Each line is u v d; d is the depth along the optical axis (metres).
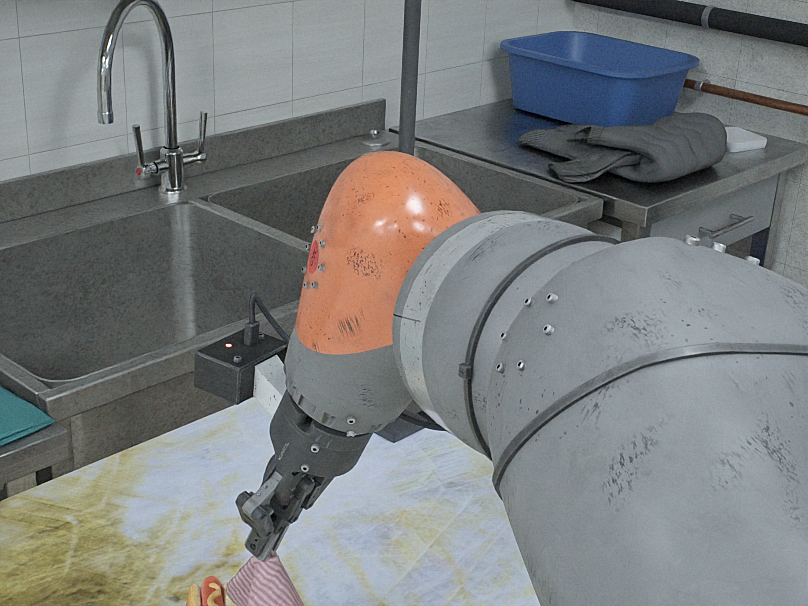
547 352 0.443
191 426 1.493
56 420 1.551
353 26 2.564
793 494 0.392
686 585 0.379
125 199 2.211
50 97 2.096
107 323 2.168
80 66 2.119
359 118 2.626
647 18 2.970
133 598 1.188
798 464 0.405
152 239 2.189
